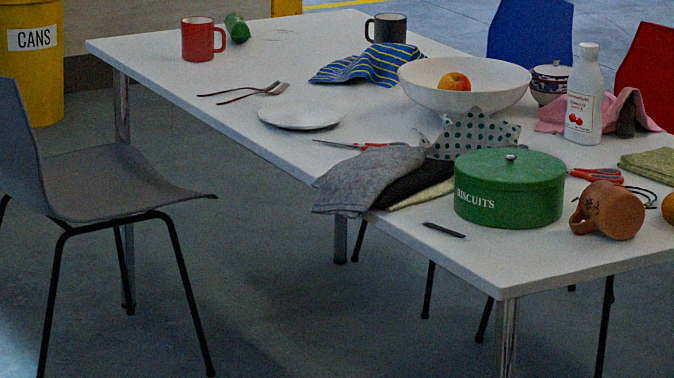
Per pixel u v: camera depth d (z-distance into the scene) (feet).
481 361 12.417
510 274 8.008
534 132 10.379
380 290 13.764
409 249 14.715
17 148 10.835
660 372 12.268
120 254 12.844
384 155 9.159
